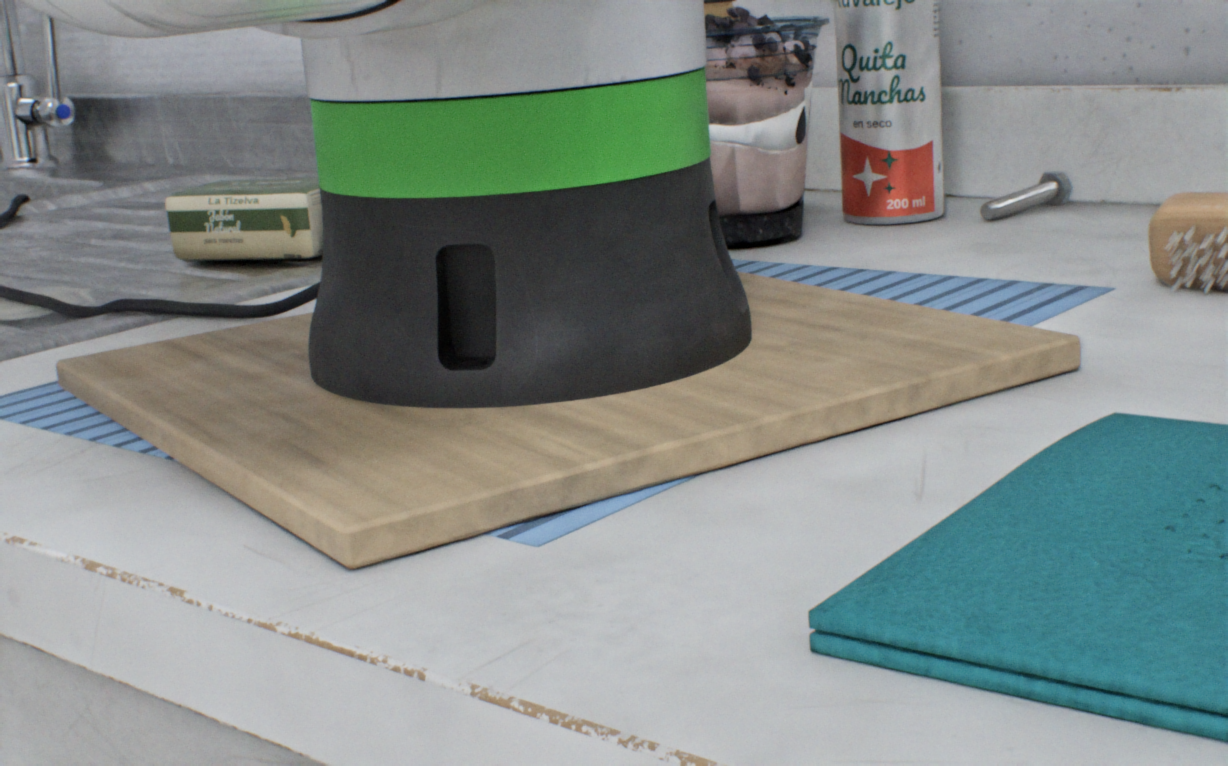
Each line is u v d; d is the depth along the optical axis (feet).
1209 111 2.707
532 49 1.649
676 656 1.169
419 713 1.189
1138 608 1.110
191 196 3.062
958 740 1.017
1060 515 1.294
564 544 1.410
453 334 1.755
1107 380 1.776
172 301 2.517
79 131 4.932
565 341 1.699
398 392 1.735
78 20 1.224
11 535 1.549
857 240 2.700
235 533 1.504
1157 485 1.341
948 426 1.657
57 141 5.025
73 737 1.801
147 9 1.194
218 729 1.598
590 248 1.709
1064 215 2.779
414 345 1.721
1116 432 1.496
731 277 1.909
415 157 1.693
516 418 1.657
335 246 1.811
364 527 1.379
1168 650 1.043
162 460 1.755
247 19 1.303
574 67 1.664
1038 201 2.840
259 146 4.382
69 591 1.489
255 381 1.895
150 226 3.594
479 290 1.736
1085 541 1.237
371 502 1.430
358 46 1.691
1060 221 2.727
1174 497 1.315
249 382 1.893
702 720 1.070
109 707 1.732
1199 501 1.304
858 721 1.052
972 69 3.031
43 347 2.389
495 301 1.736
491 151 1.673
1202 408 1.651
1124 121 2.805
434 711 1.177
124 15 1.201
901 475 1.520
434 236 1.707
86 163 4.915
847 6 2.748
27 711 1.860
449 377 1.707
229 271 2.955
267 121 4.335
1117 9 2.827
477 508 1.433
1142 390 1.729
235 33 4.416
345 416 1.715
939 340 1.836
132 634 1.433
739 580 1.300
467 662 1.187
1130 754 0.984
